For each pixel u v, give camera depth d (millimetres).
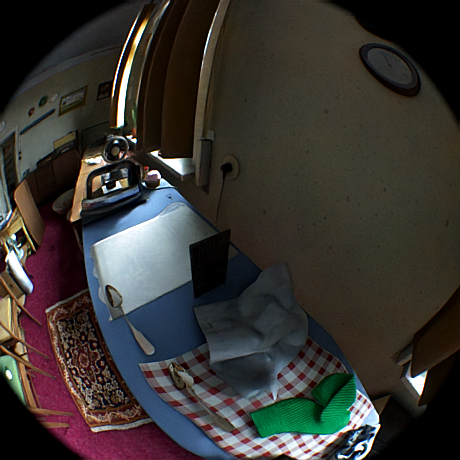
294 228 470
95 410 373
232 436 128
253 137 456
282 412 162
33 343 434
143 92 304
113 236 400
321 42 118
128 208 497
